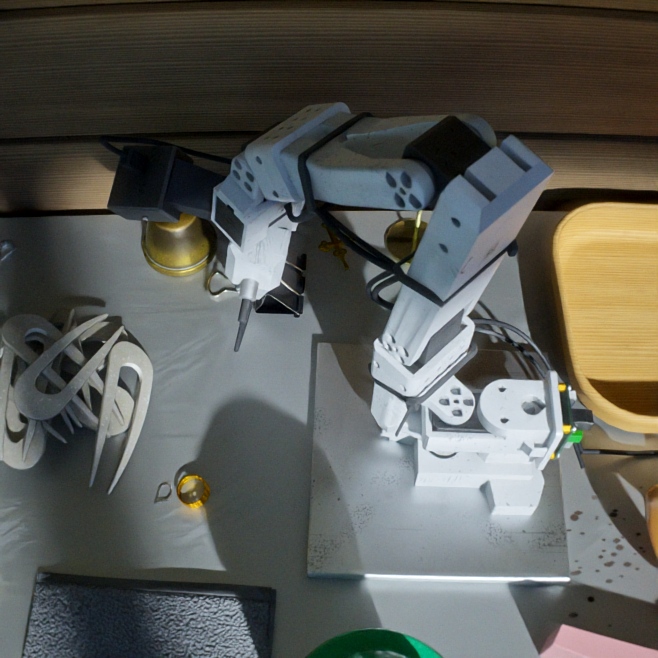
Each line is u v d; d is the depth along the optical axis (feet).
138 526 1.776
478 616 1.694
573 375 1.891
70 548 1.744
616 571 1.747
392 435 1.848
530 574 1.712
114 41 1.819
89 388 1.872
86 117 2.004
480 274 1.364
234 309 2.075
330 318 2.069
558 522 1.774
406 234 2.199
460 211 1.137
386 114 2.040
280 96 1.980
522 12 1.798
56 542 1.749
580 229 2.187
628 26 1.820
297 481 1.843
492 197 1.147
